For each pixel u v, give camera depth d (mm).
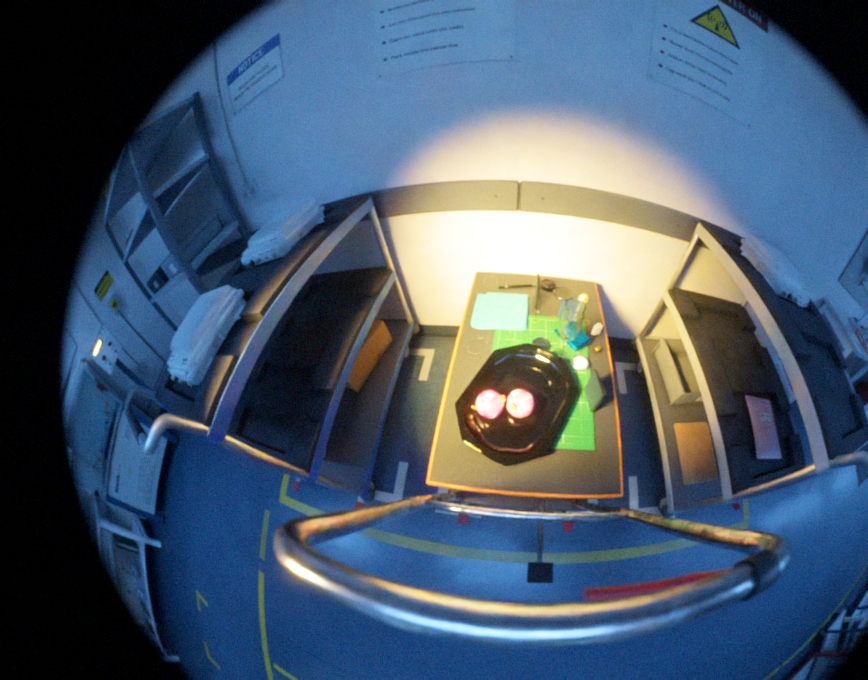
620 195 682
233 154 354
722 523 875
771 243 626
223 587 507
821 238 441
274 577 682
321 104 365
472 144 594
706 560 788
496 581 829
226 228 574
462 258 1005
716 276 880
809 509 758
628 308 1157
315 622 605
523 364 757
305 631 556
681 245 805
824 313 694
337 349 733
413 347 1425
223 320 341
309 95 314
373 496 866
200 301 333
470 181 699
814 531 652
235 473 942
